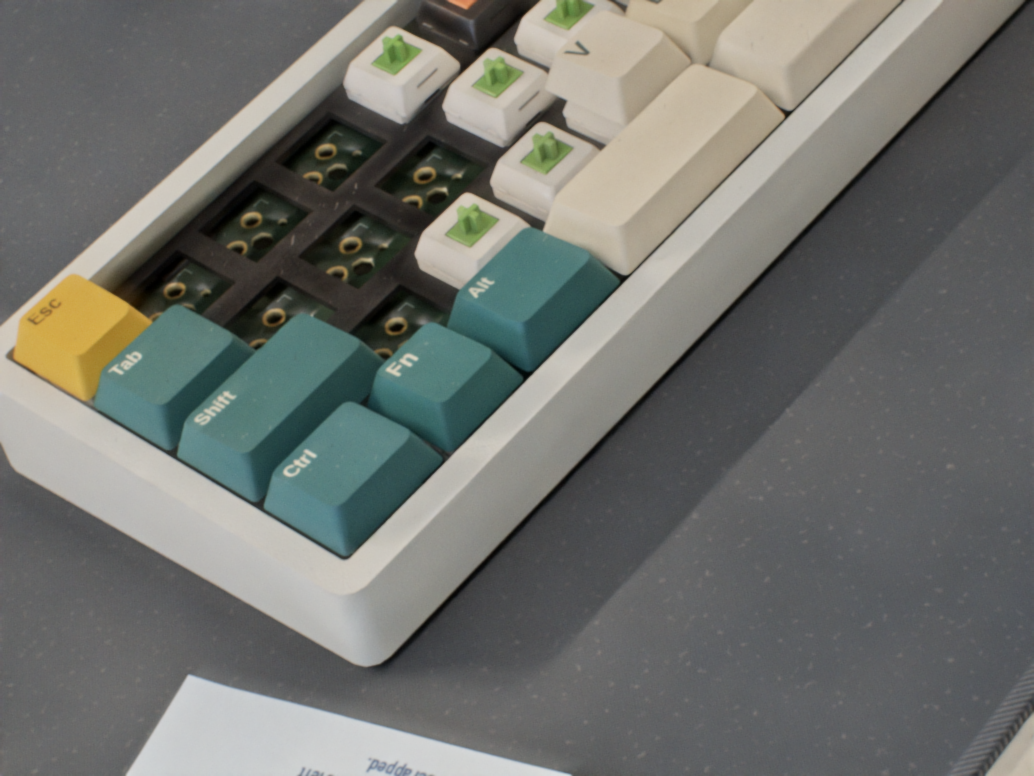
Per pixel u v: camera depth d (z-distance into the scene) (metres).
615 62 0.501
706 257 0.487
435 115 0.524
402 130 0.523
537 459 0.473
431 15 0.534
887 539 0.460
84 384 0.486
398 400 0.469
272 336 0.503
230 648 0.477
